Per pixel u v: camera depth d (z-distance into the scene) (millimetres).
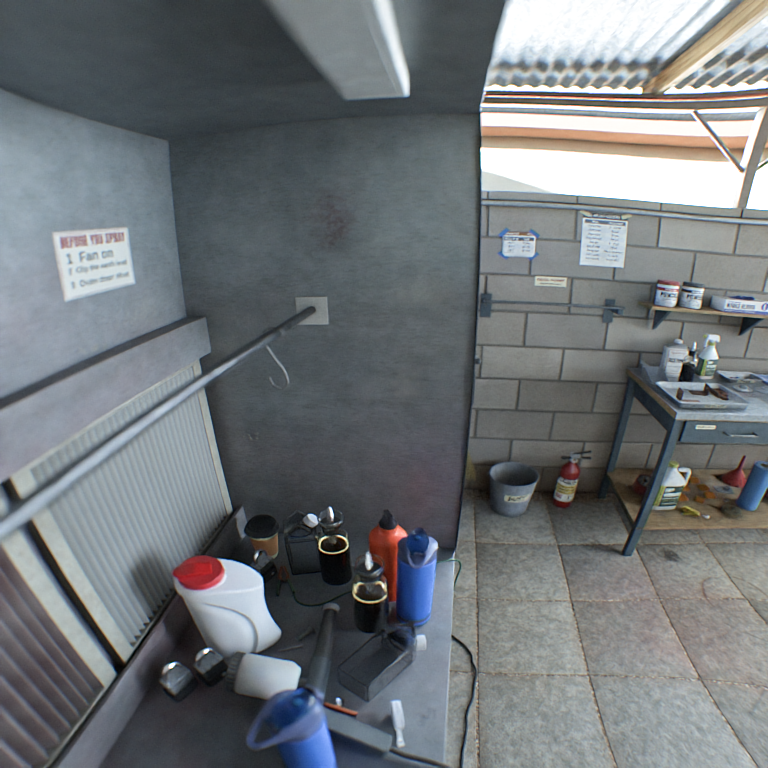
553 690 1294
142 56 370
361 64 361
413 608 795
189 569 673
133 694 619
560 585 1796
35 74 392
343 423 947
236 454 1030
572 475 2249
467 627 1614
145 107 521
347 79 403
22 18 307
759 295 1830
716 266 1816
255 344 585
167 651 729
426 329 830
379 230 762
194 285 860
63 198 523
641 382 1920
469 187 705
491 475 2374
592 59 1451
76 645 531
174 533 823
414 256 774
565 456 2262
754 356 1963
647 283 1925
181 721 608
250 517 1117
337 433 960
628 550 1909
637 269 1902
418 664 733
